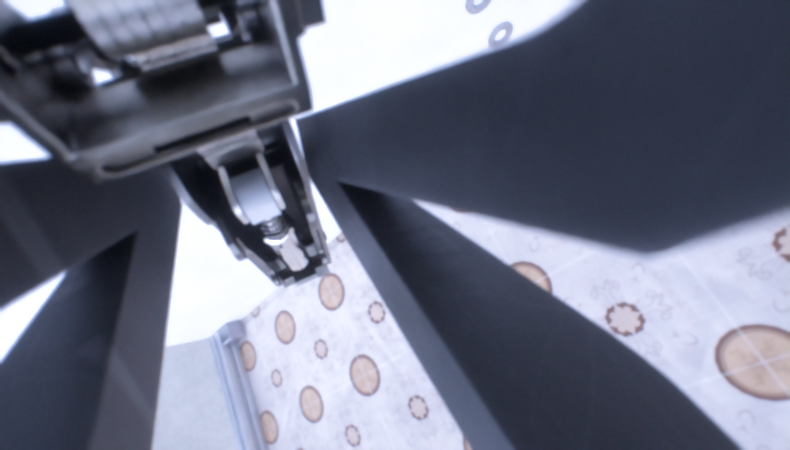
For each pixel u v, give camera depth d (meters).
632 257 0.287
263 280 0.504
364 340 0.449
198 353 0.816
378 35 0.238
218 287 0.462
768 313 0.241
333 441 0.476
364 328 0.450
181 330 0.534
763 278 0.243
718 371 0.255
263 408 0.569
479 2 0.250
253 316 0.591
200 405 0.802
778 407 0.237
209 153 0.053
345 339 0.468
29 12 0.154
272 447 0.553
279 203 0.059
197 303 0.477
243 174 0.057
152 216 0.050
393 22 0.235
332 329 0.483
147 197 0.050
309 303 0.511
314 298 0.505
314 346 0.503
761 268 0.244
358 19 0.222
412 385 0.406
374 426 0.436
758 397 0.243
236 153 0.057
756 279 0.245
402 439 0.412
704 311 0.260
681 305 0.268
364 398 0.447
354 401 0.456
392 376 0.422
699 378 0.261
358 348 0.455
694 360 0.263
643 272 0.282
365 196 0.050
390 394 0.424
